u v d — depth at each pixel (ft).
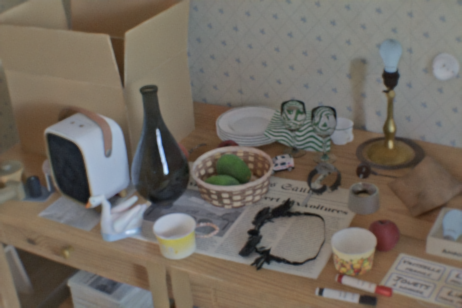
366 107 6.991
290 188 6.225
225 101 7.765
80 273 7.612
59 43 6.193
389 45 6.072
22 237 6.438
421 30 6.375
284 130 6.855
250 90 7.550
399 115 6.856
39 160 6.981
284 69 7.245
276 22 7.052
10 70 6.741
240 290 5.188
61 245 6.200
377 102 6.910
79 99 6.480
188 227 5.633
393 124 6.430
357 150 6.704
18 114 6.979
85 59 6.158
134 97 6.340
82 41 6.044
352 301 4.894
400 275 5.107
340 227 5.682
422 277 5.064
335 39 6.830
